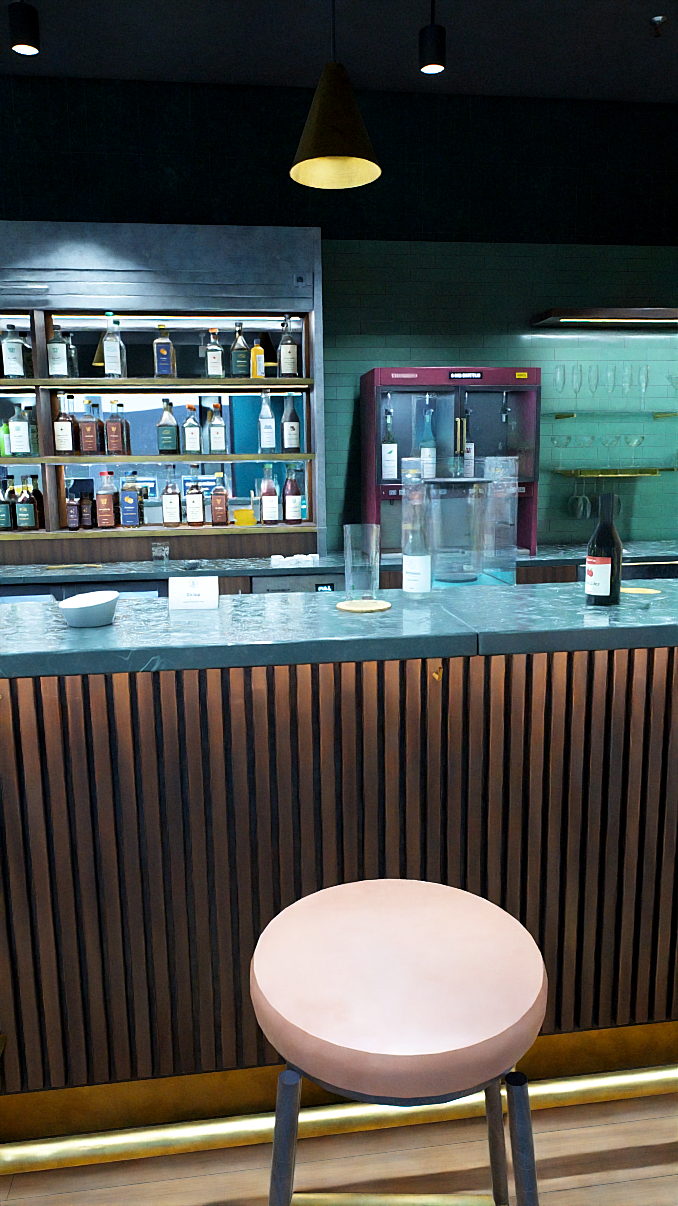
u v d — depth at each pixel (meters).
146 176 3.569
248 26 3.086
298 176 1.950
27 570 3.359
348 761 1.550
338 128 1.813
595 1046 1.777
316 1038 0.819
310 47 3.250
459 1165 1.555
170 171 3.579
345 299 3.764
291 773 1.540
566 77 3.540
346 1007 0.852
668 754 1.640
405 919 1.014
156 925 1.554
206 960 1.580
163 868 1.546
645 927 1.699
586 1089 1.474
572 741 1.606
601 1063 1.786
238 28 3.099
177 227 3.330
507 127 3.736
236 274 3.398
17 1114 1.622
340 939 0.974
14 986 1.551
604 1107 1.689
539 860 1.640
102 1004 1.567
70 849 1.510
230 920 1.573
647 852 1.670
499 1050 0.815
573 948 1.684
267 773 1.533
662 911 1.698
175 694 1.485
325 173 1.988
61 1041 1.569
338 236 3.717
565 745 1.625
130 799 1.506
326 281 3.739
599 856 1.677
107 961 1.572
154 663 1.196
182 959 1.573
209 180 3.606
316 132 1.823
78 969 1.549
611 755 1.622
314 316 3.465
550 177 3.798
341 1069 0.804
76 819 1.499
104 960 1.571
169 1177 1.539
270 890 1.573
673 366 4.024
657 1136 1.615
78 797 1.492
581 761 1.616
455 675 1.550
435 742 1.567
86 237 3.291
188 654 1.201
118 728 1.481
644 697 1.610
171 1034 1.597
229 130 3.583
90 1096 1.637
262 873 1.565
